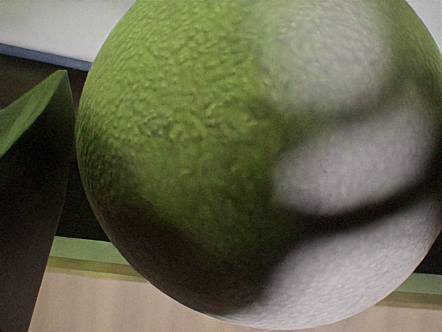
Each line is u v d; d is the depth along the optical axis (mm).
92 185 118
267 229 104
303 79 100
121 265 243
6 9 252
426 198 111
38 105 113
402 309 237
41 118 111
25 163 107
